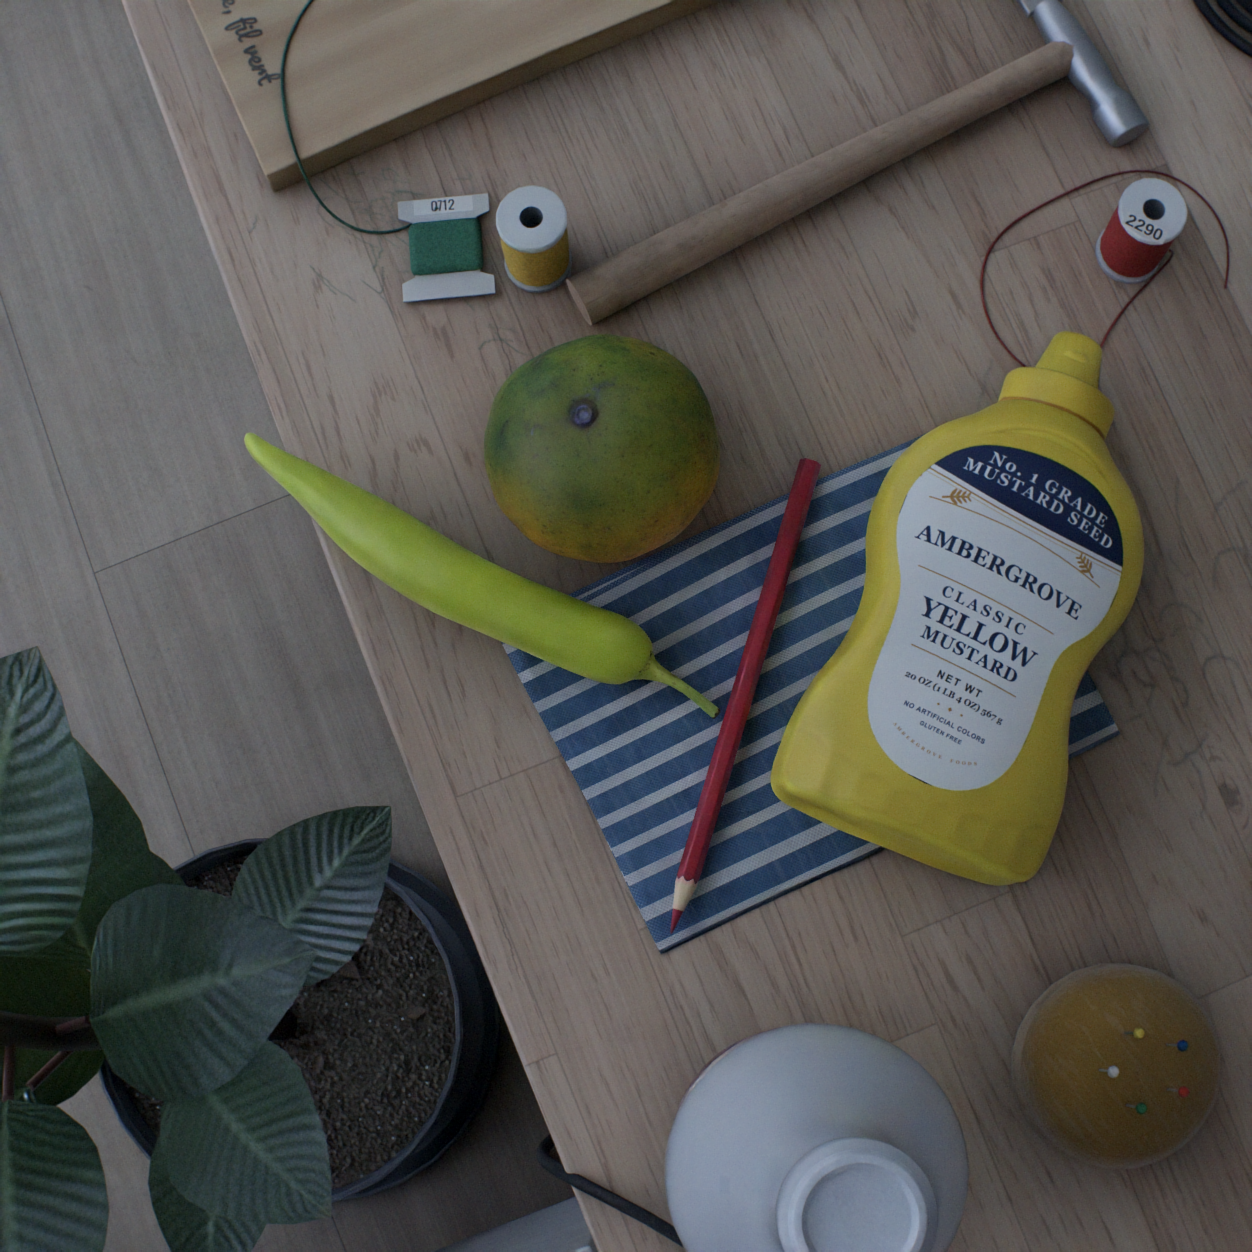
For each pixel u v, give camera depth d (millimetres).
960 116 761
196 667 1497
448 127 779
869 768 673
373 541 717
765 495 751
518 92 781
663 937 721
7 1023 730
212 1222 1075
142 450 1527
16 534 1517
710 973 720
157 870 1117
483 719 738
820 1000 718
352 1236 1422
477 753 736
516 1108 1436
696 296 765
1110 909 721
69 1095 972
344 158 774
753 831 727
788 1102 511
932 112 760
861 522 746
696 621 740
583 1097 714
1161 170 770
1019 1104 696
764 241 768
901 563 691
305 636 1499
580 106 779
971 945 720
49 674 629
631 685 737
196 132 781
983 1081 712
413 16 768
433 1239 1421
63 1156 688
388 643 744
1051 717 685
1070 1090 667
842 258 766
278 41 768
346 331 765
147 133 1573
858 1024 716
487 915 726
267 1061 901
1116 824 727
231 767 1483
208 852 1269
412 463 755
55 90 1582
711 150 775
